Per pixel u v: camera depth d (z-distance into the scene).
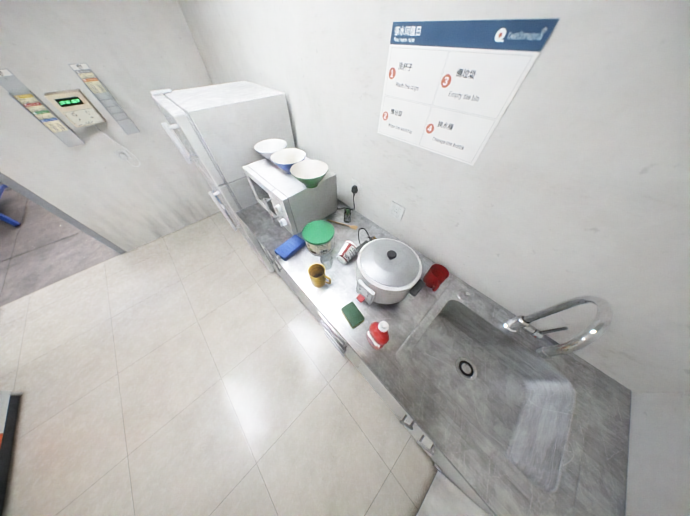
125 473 1.089
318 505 1.012
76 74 1.346
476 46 0.454
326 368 1.417
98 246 2.221
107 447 1.157
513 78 0.438
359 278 0.759
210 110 0.879
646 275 0.454
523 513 0.459
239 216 1.183
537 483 0.512
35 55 1.216
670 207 0.381
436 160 0.671
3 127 1.279
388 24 0.559
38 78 1.265
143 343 1.536
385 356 0.678
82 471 1.094
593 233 0.482
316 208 1.044
